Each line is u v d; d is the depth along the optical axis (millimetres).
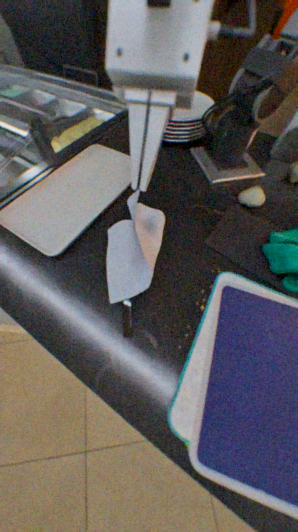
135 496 752
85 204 341
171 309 249
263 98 264
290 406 192
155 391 204
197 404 194
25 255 290
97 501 744
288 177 389
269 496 159
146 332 235
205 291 262
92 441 839
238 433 182
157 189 367
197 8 134
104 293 260
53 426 865
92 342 229
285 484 163
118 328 237
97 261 285
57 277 272
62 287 264
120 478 779
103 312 247
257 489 162
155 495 753
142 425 189
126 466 798
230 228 315
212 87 1646
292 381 203
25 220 322
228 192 364
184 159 417
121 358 220
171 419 190
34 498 746
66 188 363
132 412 195
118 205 344
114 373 212
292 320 237
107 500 745
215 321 236
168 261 286
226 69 1708
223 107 2276
